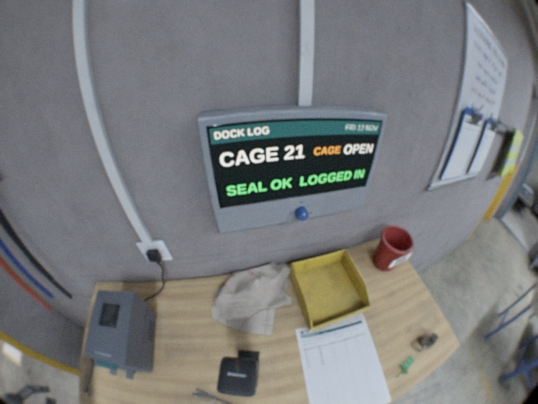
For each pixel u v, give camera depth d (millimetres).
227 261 576
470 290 1094
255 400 297
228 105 321
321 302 514
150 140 322
